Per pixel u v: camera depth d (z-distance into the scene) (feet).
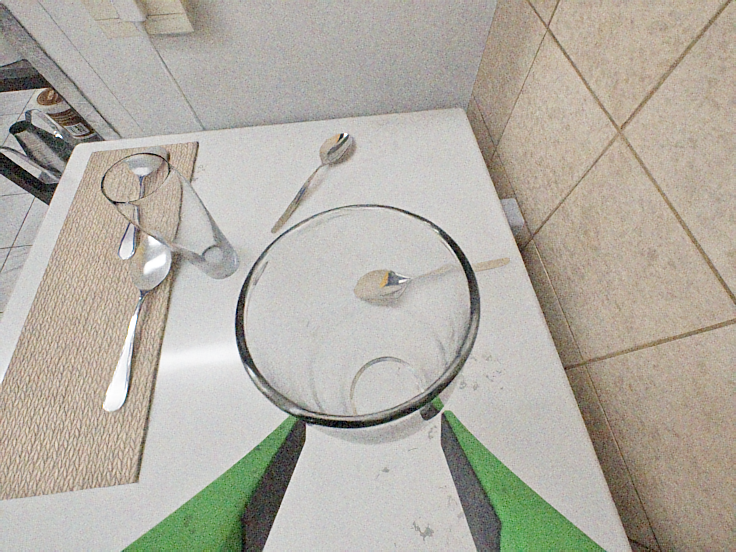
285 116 2.111
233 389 1.036
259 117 2.093
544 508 0.245
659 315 0.943
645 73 0.896
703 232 0.795
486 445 0.957
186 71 1.775
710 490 0.847
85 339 1.102
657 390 0.978
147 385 1.031
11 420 0.985
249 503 0.250
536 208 1.523
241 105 2.001
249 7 1.546
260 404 1.015
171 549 0.199
